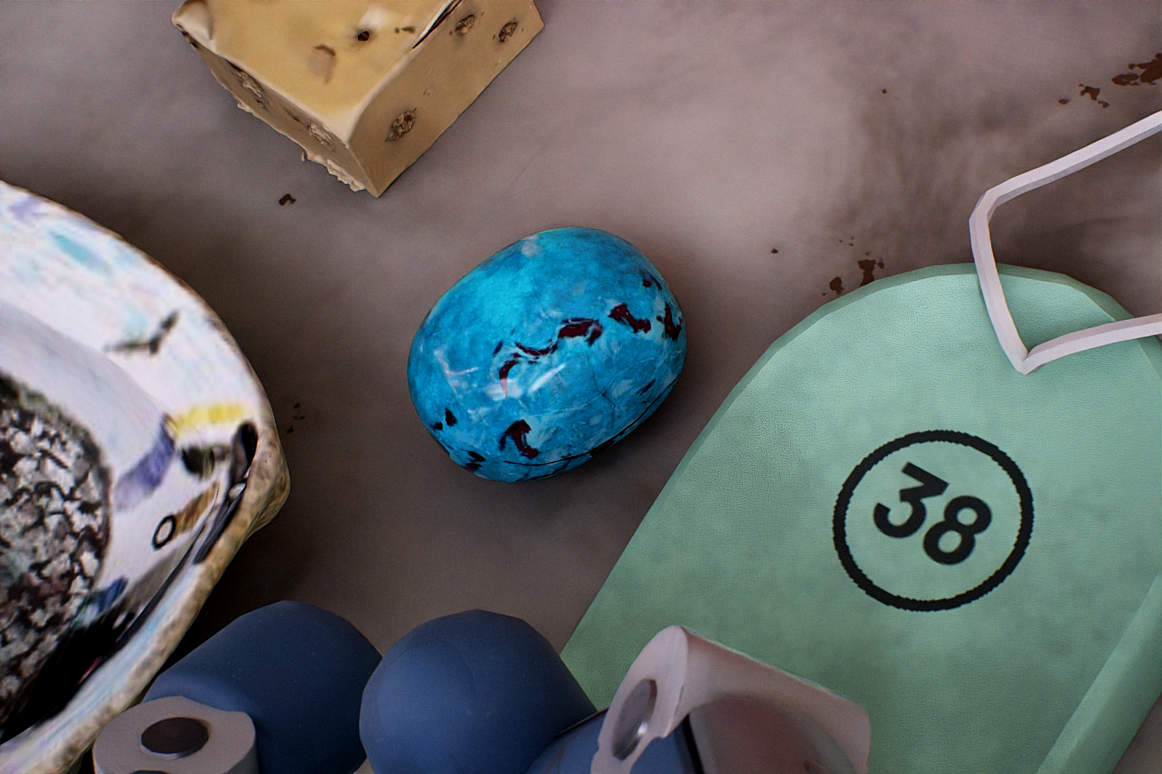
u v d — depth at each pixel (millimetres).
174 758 249
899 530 311
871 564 310
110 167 396
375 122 368
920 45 365
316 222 379
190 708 257
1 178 401
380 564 348
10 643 347
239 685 257
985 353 318
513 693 235
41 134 403
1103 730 293
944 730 295
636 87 375
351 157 370
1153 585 293
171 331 333
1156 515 298
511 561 342
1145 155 346
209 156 391
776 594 310
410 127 374
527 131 377
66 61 409
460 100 380
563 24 385
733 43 374
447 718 234
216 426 327
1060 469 308
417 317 366
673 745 202
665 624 311
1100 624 294
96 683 309
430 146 380
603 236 337
